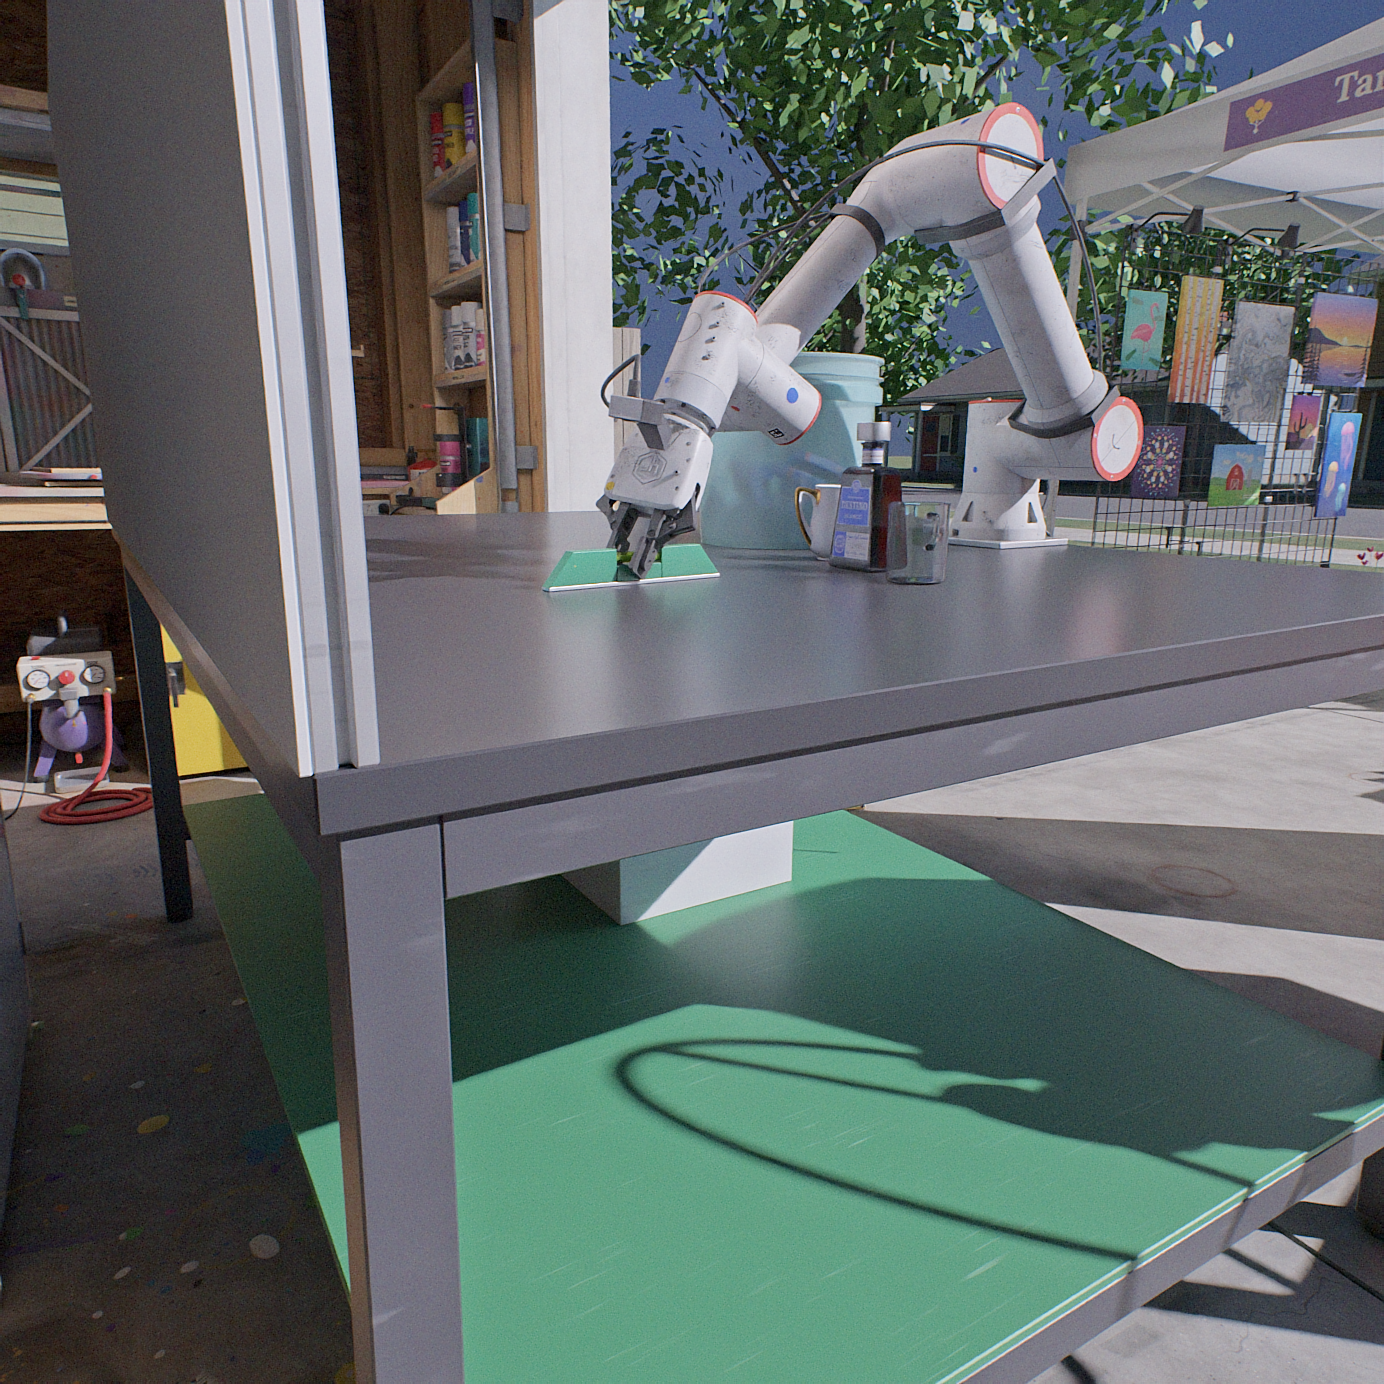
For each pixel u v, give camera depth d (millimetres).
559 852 539
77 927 2095
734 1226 981
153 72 569
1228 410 4615
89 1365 1111
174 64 501
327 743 453
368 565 1269
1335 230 4980
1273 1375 1110
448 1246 552
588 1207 1004
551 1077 1208
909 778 669
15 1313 1178
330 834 463
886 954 1508
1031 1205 1014
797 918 1621
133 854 2466
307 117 401
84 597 3628
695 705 583
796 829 2003
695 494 1113
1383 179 4713
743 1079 1207
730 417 1235
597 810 546
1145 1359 1124
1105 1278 930
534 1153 1079
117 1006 1802
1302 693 908
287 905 1658
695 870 1647
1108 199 4199
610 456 2779
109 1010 1789
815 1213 999
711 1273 926
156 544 987
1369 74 3106
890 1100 1171
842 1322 877
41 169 3153
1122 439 1455
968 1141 1105
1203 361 4460
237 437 482
